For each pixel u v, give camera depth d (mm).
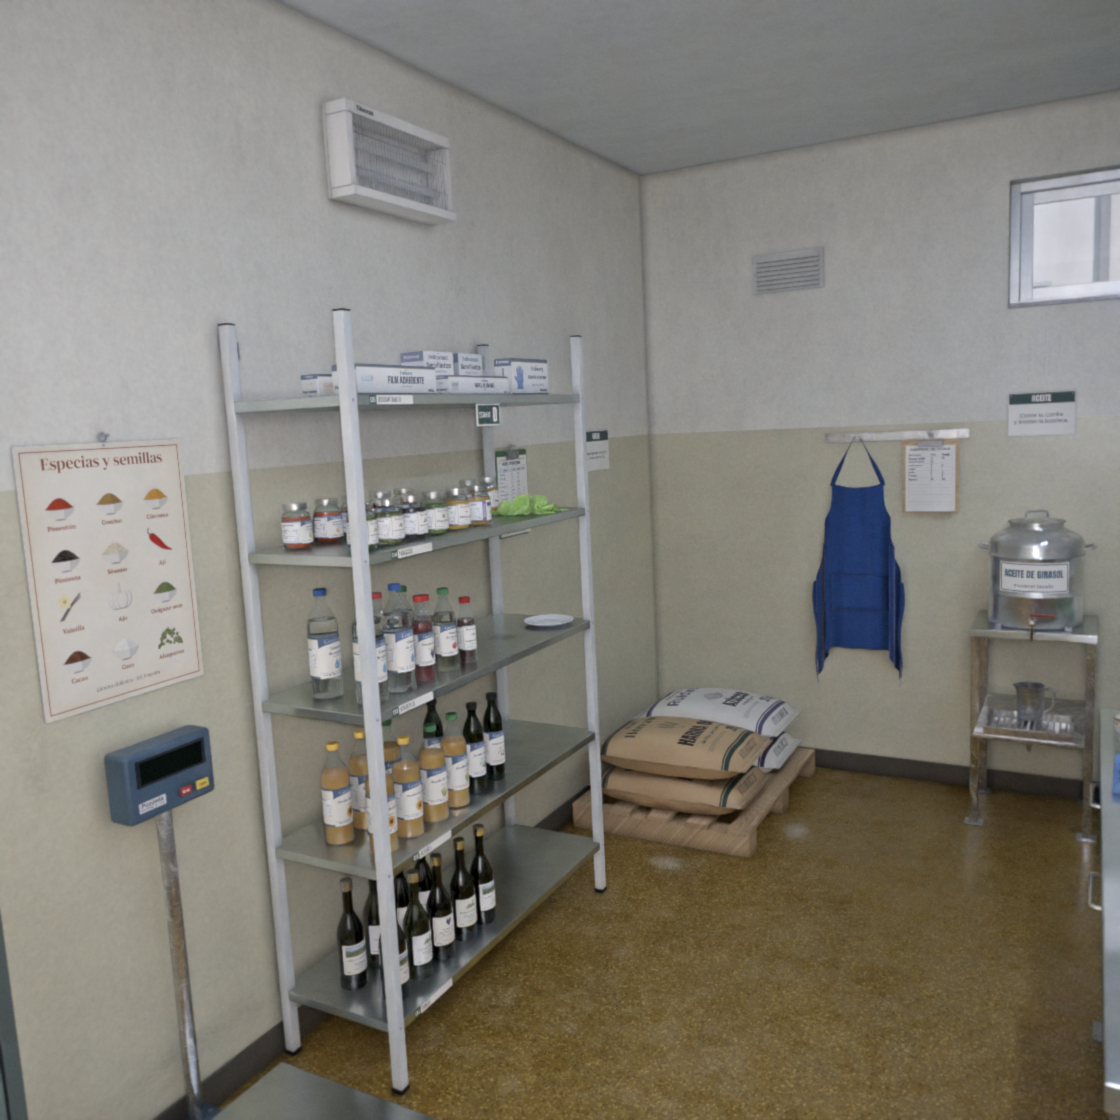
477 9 2692
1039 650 4099
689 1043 2641
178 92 2315
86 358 2120
